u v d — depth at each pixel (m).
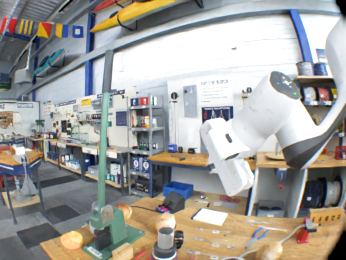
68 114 5.043
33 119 7.270
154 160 2.456
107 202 2.841
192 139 2.678
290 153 0.226
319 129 0.181
